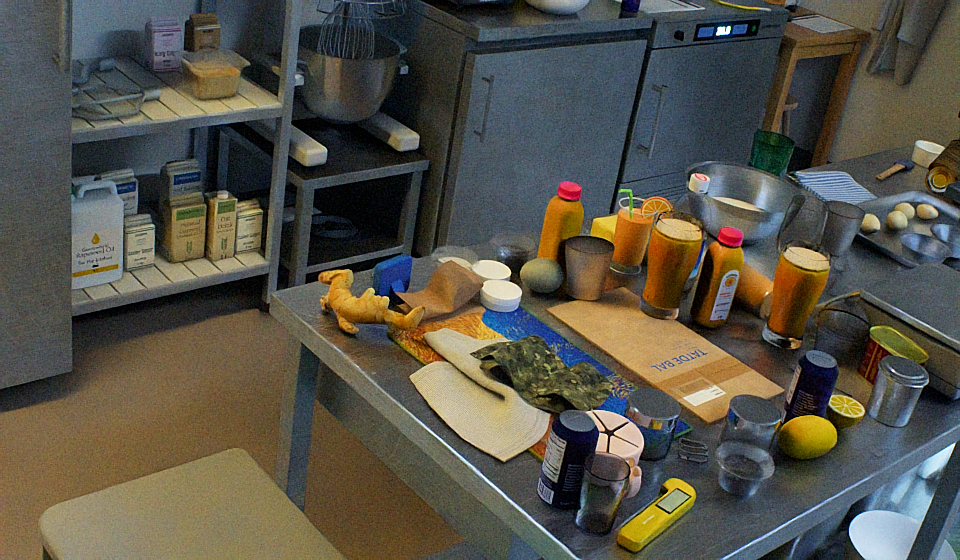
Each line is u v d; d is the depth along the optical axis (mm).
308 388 1871
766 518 1493
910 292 1922
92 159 3482
